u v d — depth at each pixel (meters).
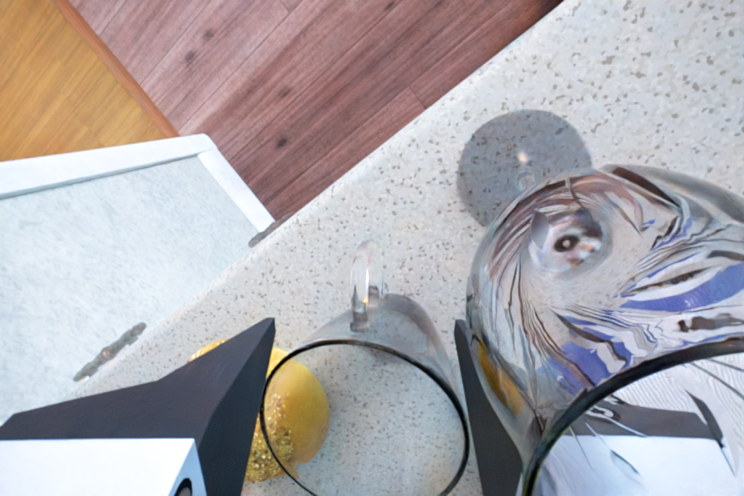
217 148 1.170
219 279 0.195
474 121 0.147
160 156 0.958
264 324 0.126
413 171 0.157
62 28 1.149
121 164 0.850
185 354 0.213
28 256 0.626
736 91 0.128
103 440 0.070
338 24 0.997
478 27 0.938
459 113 0.147
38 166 0.702
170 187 0.952
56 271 0.645
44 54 1.186
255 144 1.142
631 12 0.127
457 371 0.182
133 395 0.085
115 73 1.155
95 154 0.812
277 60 1.055
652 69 0.131
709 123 0.133
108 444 0.070
